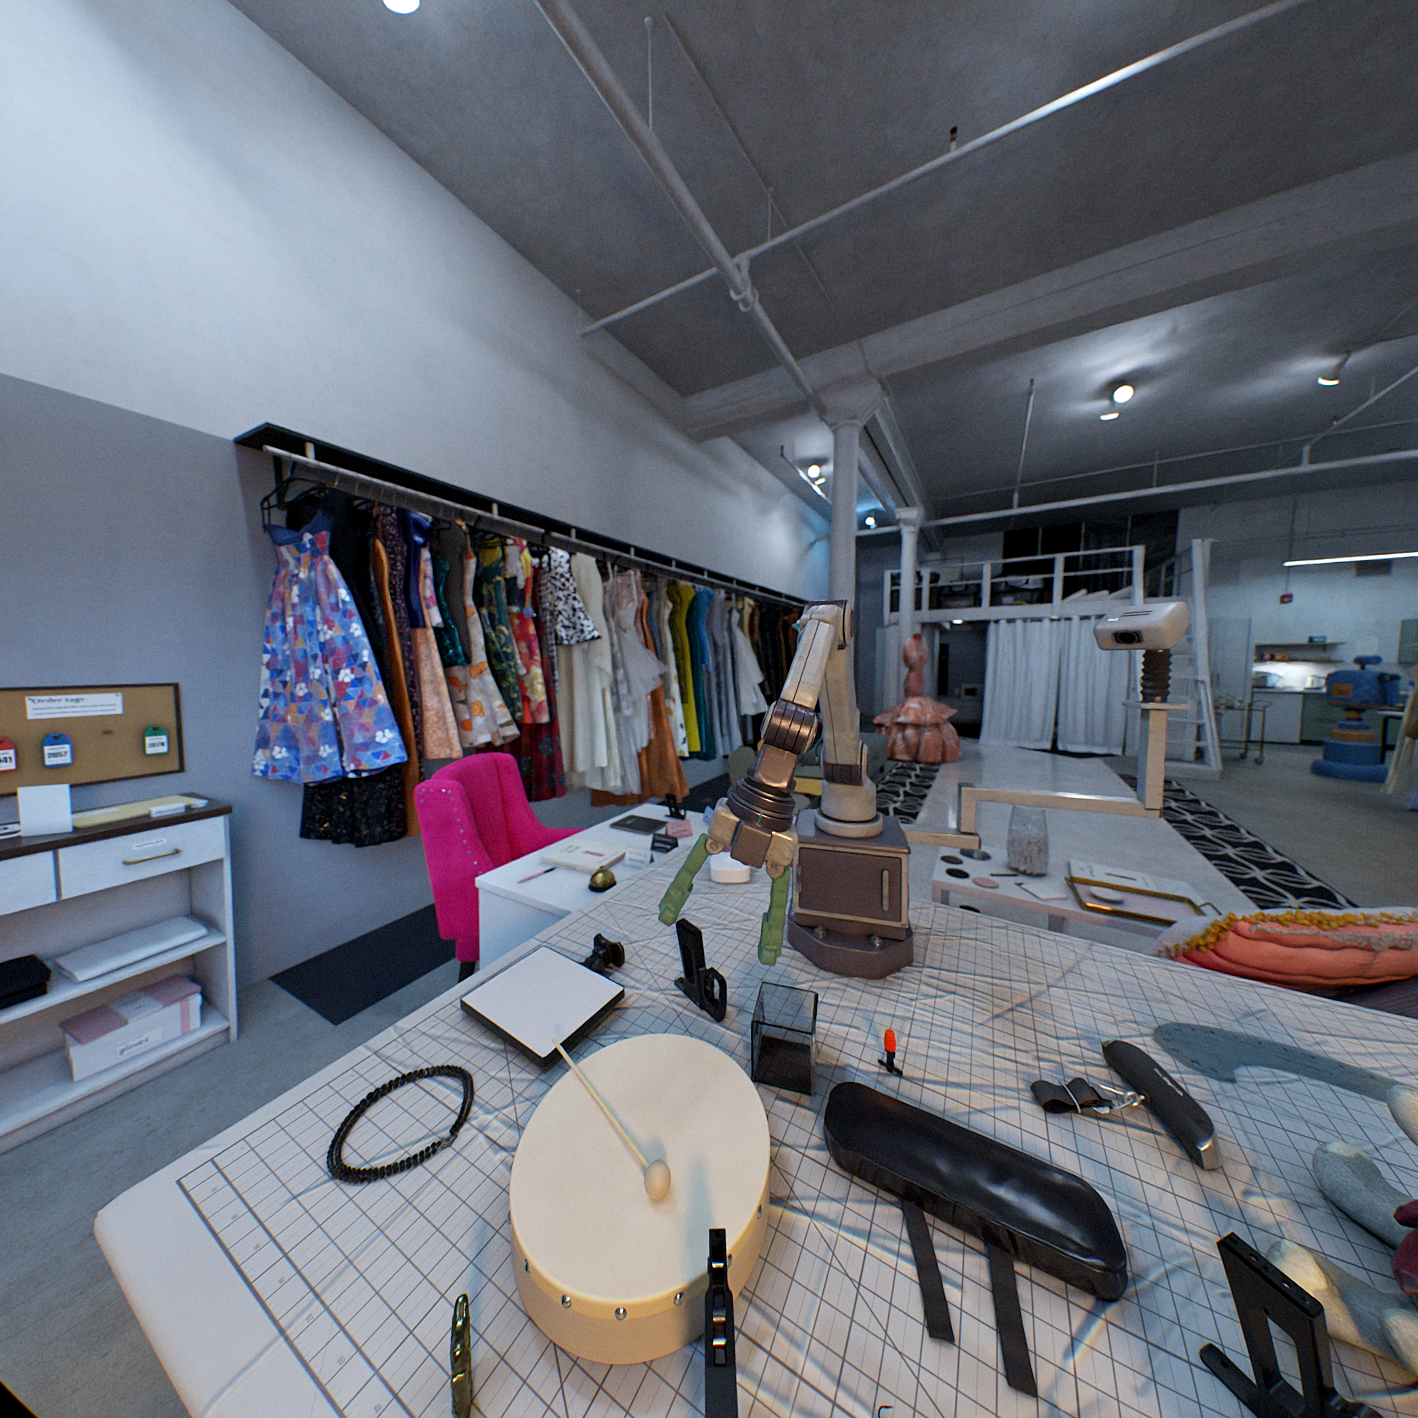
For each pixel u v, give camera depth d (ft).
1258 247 10.018
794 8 6.992
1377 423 19.643
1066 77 7.851
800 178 9.288
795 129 8.482
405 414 8.927
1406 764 15.521
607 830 6.597
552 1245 1.363
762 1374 1.246
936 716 22.106
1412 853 12.432
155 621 6.434
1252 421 19.200
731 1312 1.088
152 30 6.306
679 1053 1.971
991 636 26.568
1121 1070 2.076
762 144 8.706
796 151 8.825
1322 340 14.429
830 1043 2.234
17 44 5.379
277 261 7.420
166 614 6.511
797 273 11.419
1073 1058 2.191
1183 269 10.536
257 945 7.397
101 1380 3.310
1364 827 14.265
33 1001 5.074
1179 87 8.020
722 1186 1.501
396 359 8.798
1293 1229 1.570
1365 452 22.415
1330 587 27.546
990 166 9.163
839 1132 1.725
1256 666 28.979
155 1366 3.417
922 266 11.307
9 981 5.032
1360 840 13.267
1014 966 2.803
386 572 7.328
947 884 7.408
